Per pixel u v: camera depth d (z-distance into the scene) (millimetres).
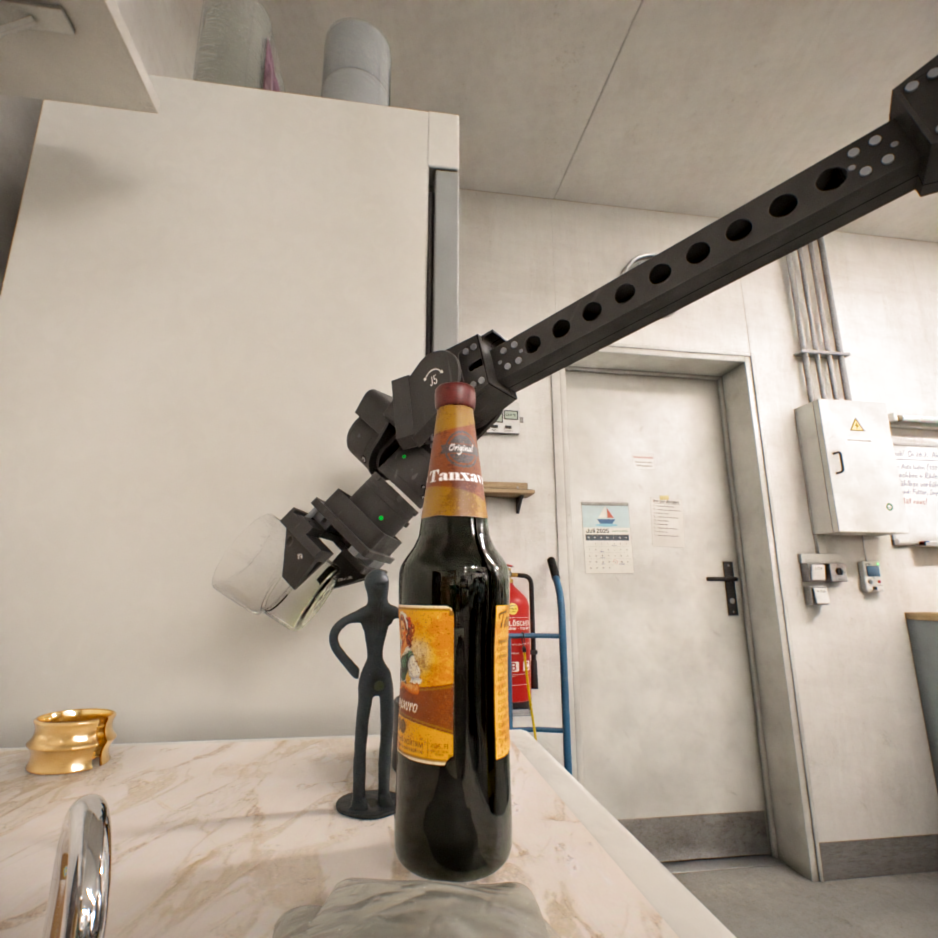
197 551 596
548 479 1992
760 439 2168
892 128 305
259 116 733
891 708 1991
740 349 2252
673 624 2123
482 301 2120
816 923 1585
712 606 2165
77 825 92
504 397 456
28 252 643
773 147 2008
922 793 1935
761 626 2092
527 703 1653
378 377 674
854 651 2020
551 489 1985
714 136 1960
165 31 1159
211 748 477
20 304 628
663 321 2226
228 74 808
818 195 322
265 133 729
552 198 2277
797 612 2021
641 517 2206
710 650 2122
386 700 365
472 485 312
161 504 601
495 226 2208
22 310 627
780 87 1767
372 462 508
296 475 631
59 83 574
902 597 2102
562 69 1709
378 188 736
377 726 583
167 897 248
